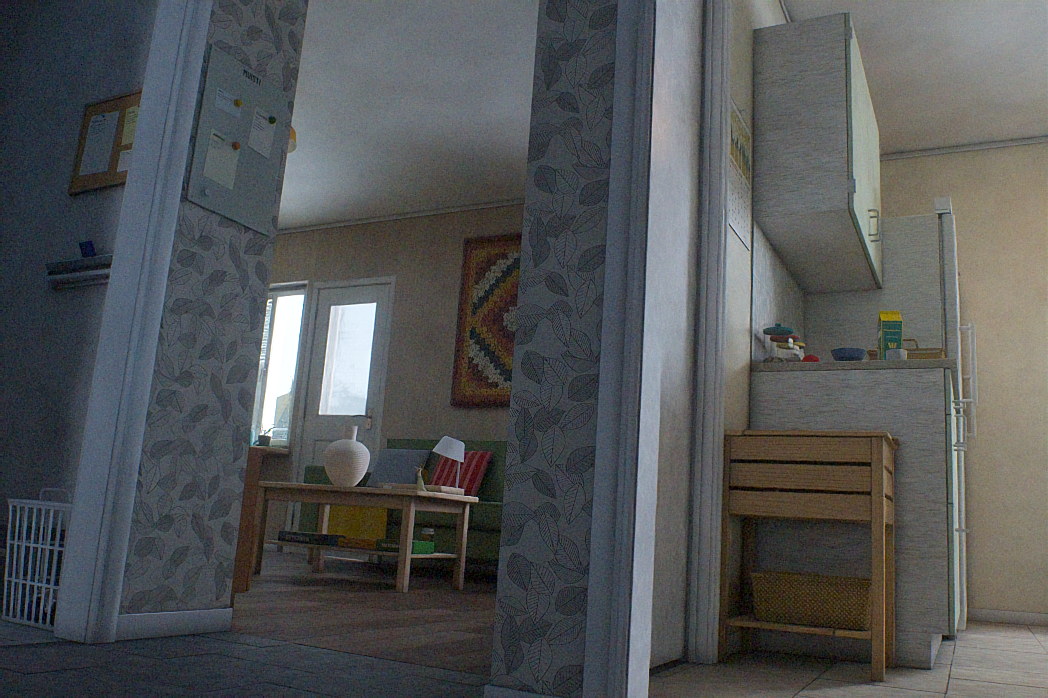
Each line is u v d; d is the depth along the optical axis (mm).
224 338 2286
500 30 3961
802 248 3183
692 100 2536
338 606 3052
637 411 1446
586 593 1427
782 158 2917
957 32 3694
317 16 3940
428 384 6069
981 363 4478
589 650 1385
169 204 2116
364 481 5613
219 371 2267
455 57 4223
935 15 3589
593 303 1531
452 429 5901
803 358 2879
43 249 2827
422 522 4848
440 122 4936
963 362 4520
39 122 3002
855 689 2011
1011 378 4398
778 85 2977
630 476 1420
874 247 3362
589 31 1655
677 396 2313
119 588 1954
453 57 4224
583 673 1388
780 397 2758
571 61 1659
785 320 3362
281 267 6968
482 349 5881
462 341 5970
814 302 3739
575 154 1612
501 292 5905
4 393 2766
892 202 4859
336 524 5094
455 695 1652
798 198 2863
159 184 2097
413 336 6214
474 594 3972
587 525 1450
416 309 6251
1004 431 4363
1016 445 4325
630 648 1376
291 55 2544
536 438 1528
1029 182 4544
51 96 3001
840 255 3228
